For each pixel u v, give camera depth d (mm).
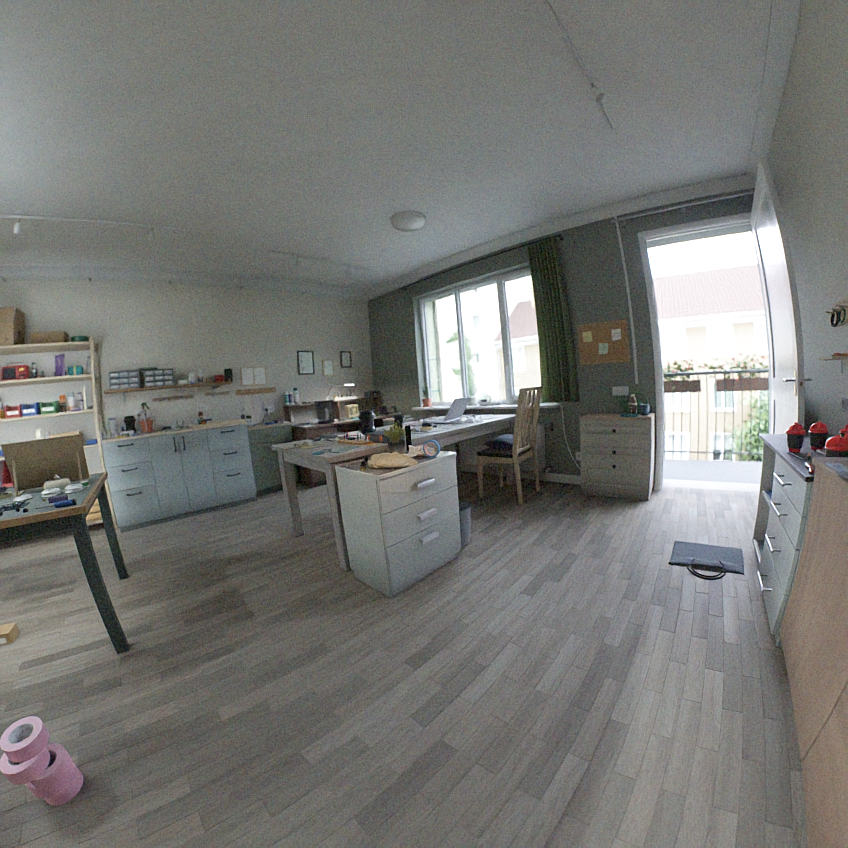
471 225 3080
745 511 1875
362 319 5137
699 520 1935
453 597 1572
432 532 1784
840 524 479
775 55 690
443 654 1161
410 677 1040
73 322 2255
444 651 1178
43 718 505
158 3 540
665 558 1590
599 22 844
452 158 1981
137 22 573
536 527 2326
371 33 946
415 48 1054
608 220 2661
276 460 3708
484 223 3043
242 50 889
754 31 639
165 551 2012
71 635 948
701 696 698
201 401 3364
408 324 4626
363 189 2285
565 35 923
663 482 2846
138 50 690
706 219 2070
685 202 2156
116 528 2336
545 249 3038
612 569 1610
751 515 1792
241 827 423
